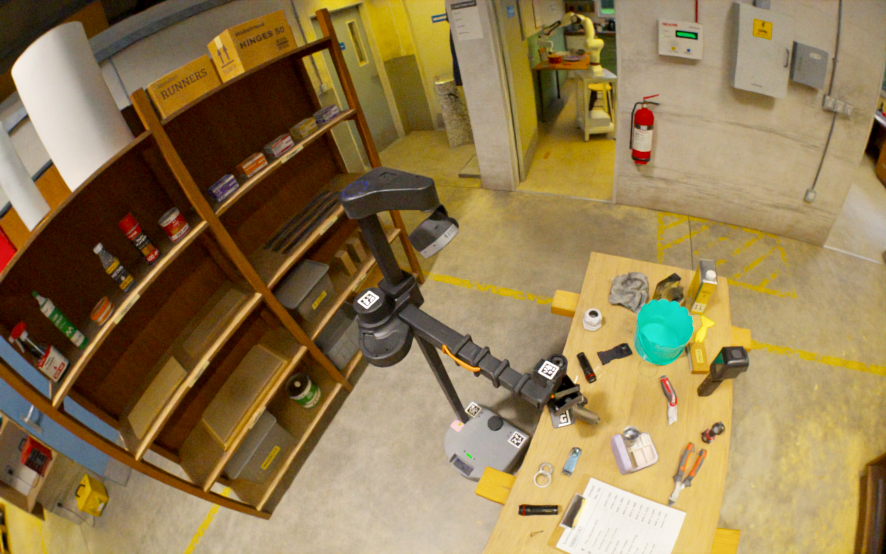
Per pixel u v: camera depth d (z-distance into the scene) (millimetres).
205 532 1352
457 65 2580
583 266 2257
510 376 658
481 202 3060
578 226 2557
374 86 4060
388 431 1725
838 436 918
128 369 1025
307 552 1278
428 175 3661
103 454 1467
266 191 1574
